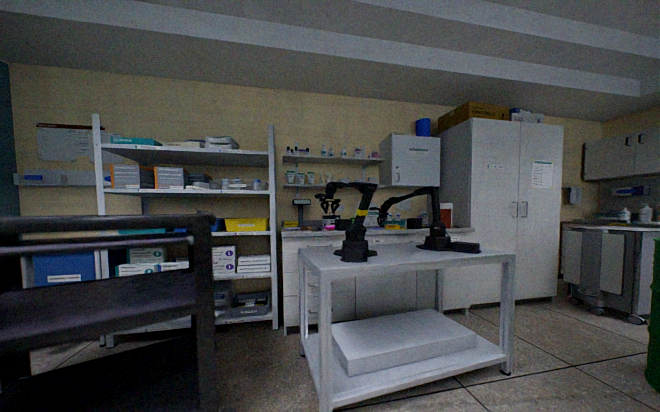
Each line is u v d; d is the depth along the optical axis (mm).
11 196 1568
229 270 1512
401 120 2175
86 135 1675
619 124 2552
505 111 1881
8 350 529
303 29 1471
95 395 820
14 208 1584
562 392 1003
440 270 1500
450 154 1922
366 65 1626
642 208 2215
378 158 1904
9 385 863
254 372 1140
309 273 1461
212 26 1364
